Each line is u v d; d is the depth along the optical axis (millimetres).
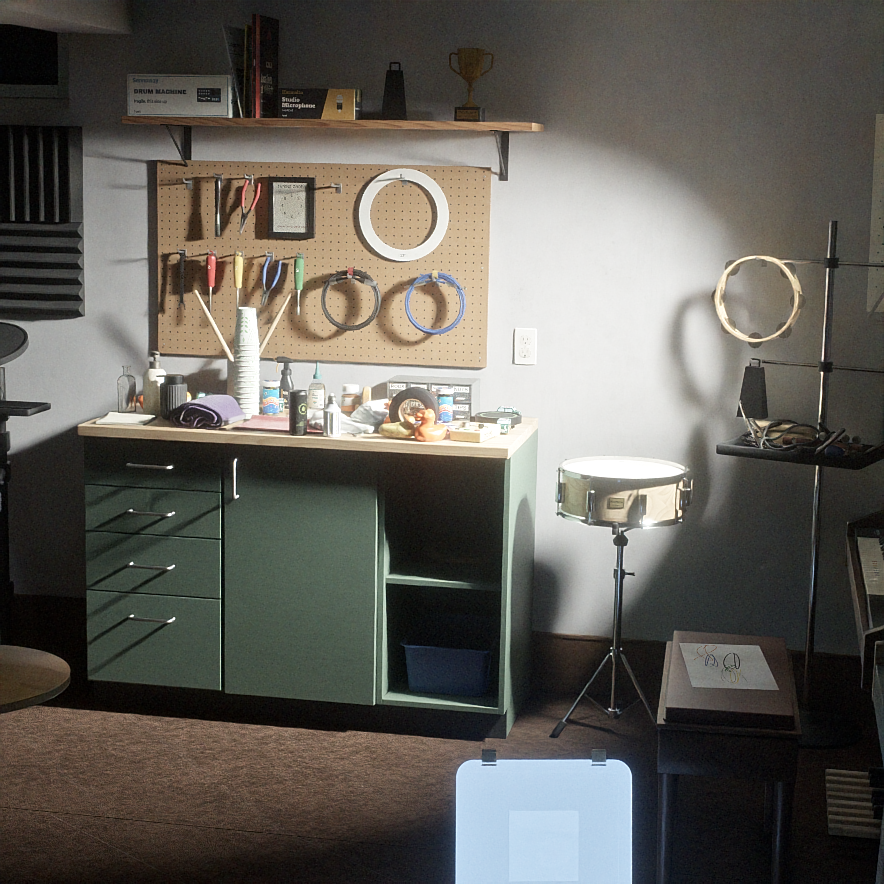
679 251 5199
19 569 5793
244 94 5146
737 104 5098
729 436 5257
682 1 5082
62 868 4053
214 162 5425
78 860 4101
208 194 5445
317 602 4990
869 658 3444
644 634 5408
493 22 5199
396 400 4933
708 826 4391
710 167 5142
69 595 5772
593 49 5154
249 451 4957
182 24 5387
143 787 4578
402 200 5327
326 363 5470
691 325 5227
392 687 5130
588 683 5046
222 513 5025
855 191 5071
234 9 5347
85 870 4045
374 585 4948
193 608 5069
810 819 4452
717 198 5152
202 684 5102
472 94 5245
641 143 5170
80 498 5708
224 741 4948
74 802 4463
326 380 5479
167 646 5104
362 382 5457
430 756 4860
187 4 5373
